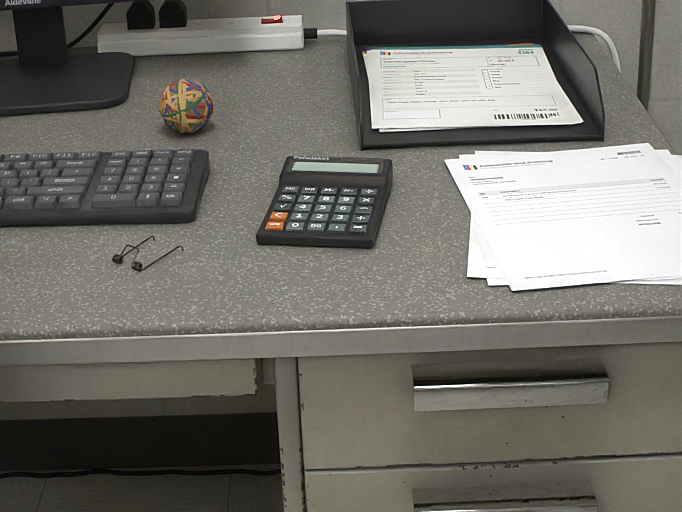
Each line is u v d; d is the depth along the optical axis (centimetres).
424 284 102.3
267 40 159.3
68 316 99.2
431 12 157.4
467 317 97.9
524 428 106.5
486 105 136.6
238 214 115.6
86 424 199.4
